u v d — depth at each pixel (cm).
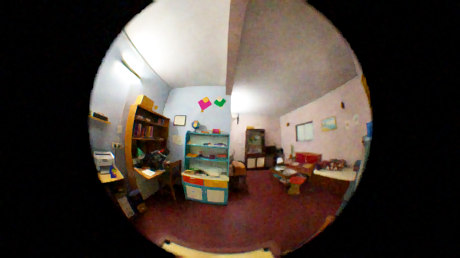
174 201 78.7
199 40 69.7
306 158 185.1
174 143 151.4
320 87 111.2
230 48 70.0
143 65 65.2
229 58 85.8
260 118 405.2
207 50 90.0
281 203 83.8
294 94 181.4
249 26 49.3
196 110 171.0
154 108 117.5
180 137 155.6
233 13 25.7
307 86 131.2
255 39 68.0
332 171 56.6
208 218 62.6
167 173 120.6
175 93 177.3
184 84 173.4
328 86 90.7
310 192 73.5
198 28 49.8
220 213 78.2
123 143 45.8
